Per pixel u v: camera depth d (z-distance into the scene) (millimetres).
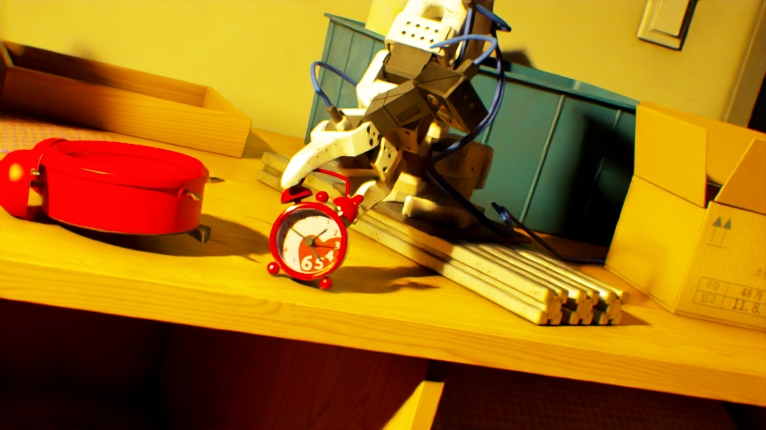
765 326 1154
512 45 1659
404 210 1030
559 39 1684
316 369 1074
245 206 1060
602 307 993
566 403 1253
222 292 788
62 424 1429
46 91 1193
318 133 884
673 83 1774
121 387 1561
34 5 1414
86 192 801
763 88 3402
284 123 1569
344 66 1391
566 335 927
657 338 1004
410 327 847
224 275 824
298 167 842
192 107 1253
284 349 1157
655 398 1329
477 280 975
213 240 908
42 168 840
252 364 1234
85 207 802
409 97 866
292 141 1513
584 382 1304
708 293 1125
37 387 1514
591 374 917
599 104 1325
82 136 1150
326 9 1547
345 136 867
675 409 1327
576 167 1341
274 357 1179
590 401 1274
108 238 834
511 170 1313
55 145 845
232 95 1533
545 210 1345
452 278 995
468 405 1190
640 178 1225
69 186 805
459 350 867
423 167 999
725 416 1356
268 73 1542
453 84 829
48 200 823
